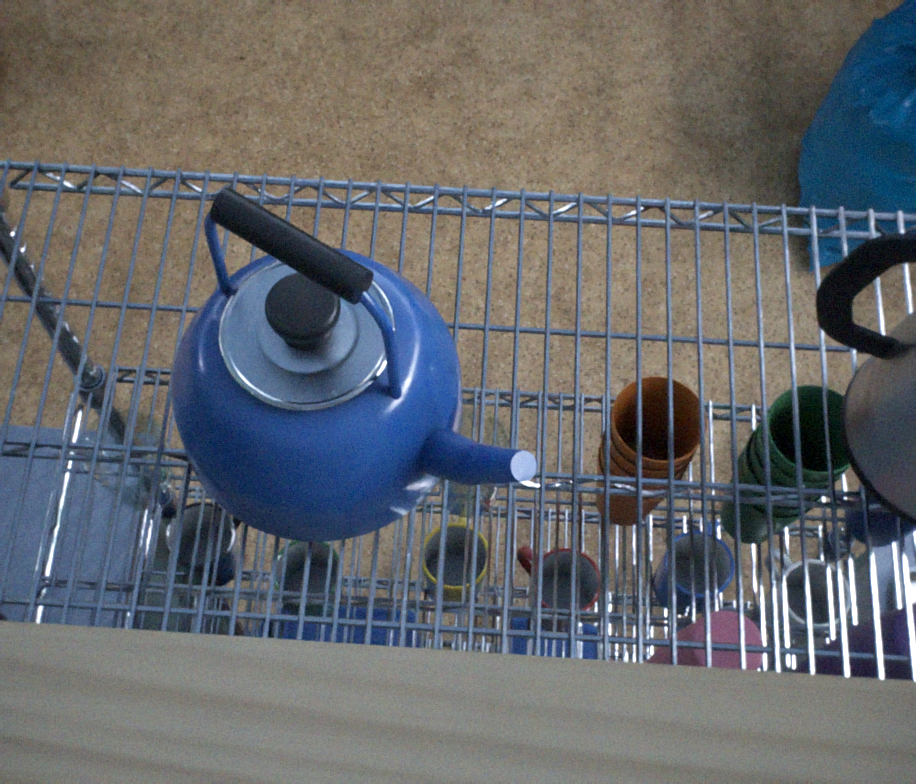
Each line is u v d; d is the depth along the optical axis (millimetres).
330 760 288
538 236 2774
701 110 2924
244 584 2434
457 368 763
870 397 759
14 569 1535
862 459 783
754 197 2824
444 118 2907
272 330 704
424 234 2774
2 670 296
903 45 2439
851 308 731
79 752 288
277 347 700
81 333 2661
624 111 2921
